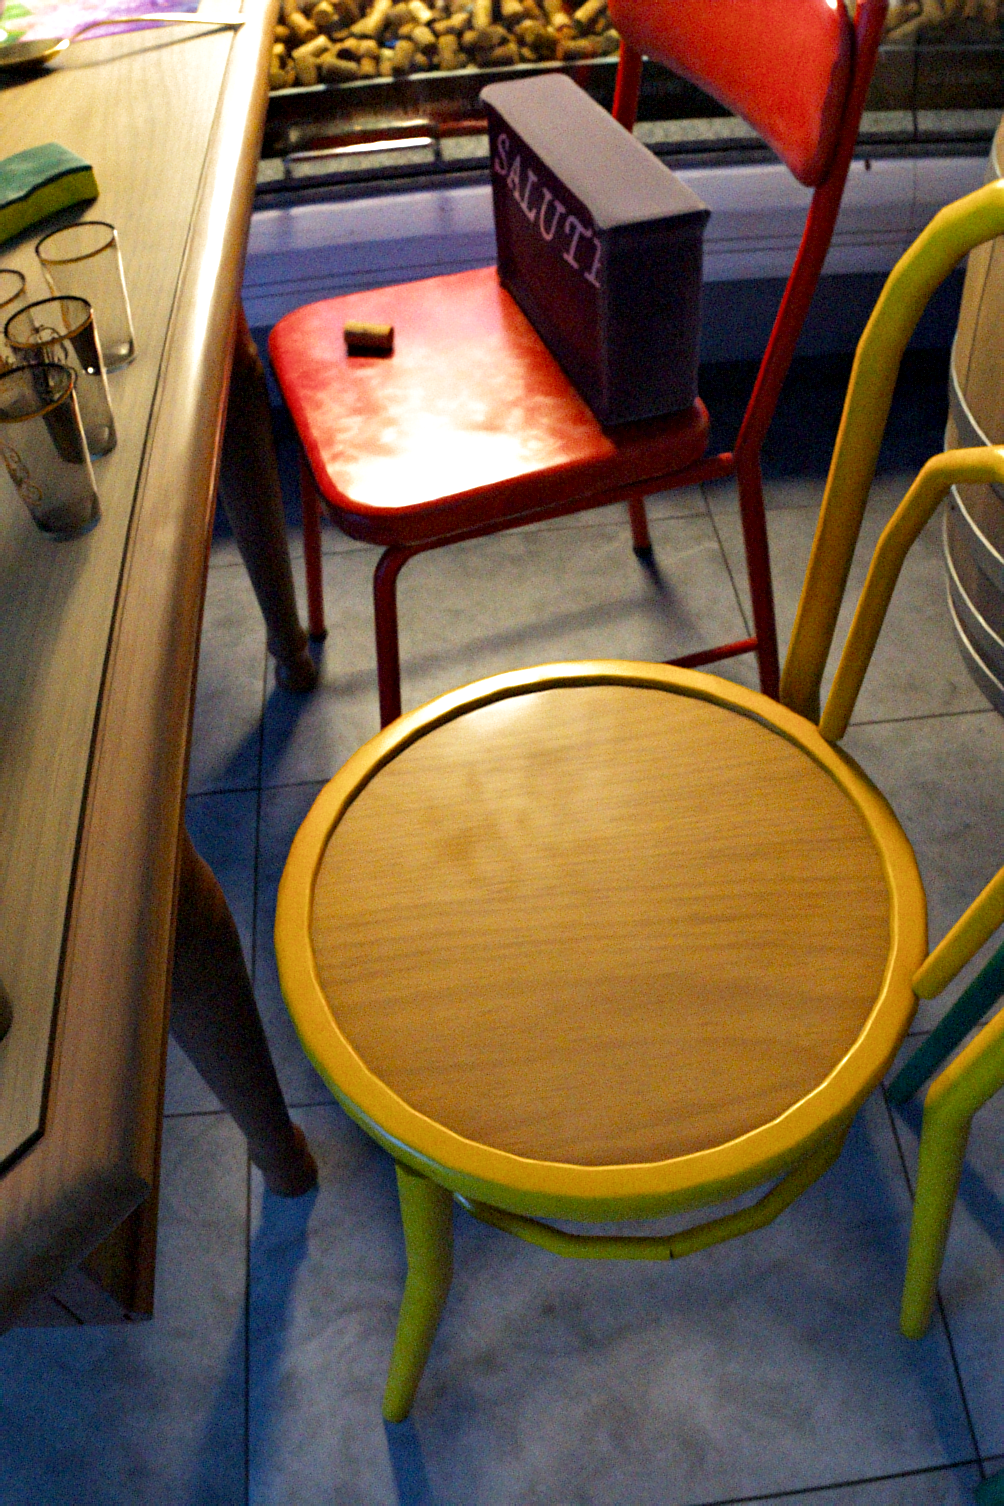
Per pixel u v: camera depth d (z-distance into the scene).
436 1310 0.855
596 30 1.470
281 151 1.469
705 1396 0.998
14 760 0.480
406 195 1.488
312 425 1.113
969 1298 1.031
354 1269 1.091
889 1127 1.142
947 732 1.446
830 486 0.794
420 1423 0.999
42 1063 0.394
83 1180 0.369
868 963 0.739
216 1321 1.065
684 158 1.479
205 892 0.788
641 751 0.853
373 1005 0.743
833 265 1.596
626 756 0.850
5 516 0.582
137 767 0.474
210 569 1.716
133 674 0.506
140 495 0.587
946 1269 1.050
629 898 0.776
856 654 0.797
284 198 1.478
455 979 0.748
